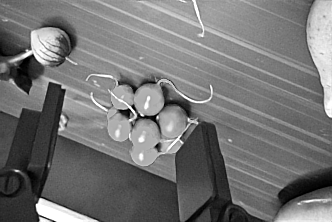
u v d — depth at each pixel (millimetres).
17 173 111
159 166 555
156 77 428
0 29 445
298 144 439
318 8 284
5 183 107
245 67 382
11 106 554
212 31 363
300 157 453
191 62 397
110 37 405
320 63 313
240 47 367
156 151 448
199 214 146
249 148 469
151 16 371
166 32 379
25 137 125
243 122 439
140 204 540
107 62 433
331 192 427
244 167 498
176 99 444
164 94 426
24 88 464
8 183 108
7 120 570
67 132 561
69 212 500
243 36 357
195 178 152
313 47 306
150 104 410
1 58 437
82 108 509
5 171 110
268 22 340
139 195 549
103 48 420
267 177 499
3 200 103
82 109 510
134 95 421
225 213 134
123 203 534
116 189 545
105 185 544
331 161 443
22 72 478
